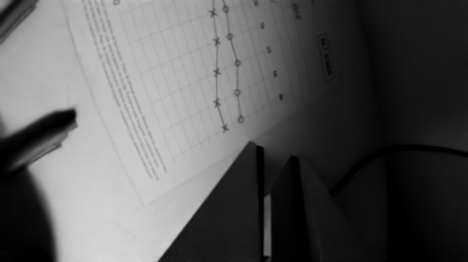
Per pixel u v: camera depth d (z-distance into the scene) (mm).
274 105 237
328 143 287
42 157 140
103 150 168
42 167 146
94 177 167
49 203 151
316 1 244
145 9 165
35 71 135
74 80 150
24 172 139
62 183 155
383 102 399
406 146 317
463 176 327
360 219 364
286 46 233
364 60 302
